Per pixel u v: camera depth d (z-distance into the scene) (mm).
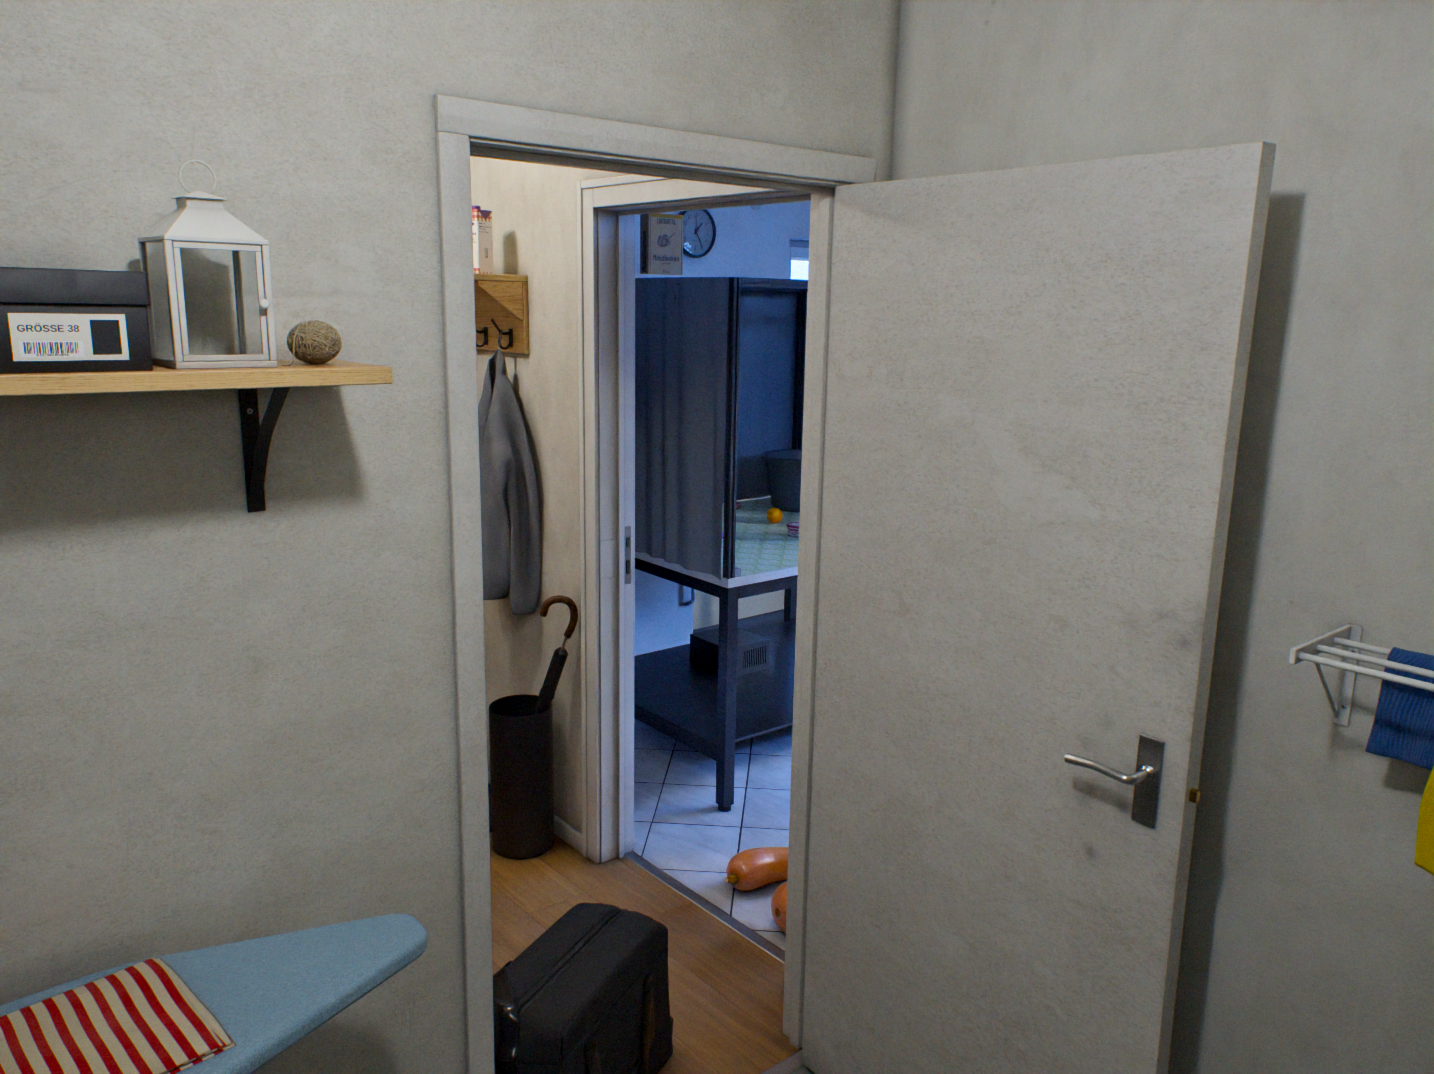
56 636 1404
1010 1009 2050
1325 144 1636
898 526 2127
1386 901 1701
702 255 5643
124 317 1233
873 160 2195
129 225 1379
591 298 3098
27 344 1176
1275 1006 1855
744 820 3763
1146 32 1818
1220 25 1729
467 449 1719
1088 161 1724
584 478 3237
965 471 1983
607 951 2373
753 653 4545
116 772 1479
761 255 5949
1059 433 1820
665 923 3137
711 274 5746
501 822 3467
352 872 1729
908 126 2205
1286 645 1764
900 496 2114
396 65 1559
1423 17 1527
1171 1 1782
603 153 1804
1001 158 2051
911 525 2100
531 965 2323
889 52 2189
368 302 1589
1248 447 1771
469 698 1799
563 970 2309
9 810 1405
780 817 3790
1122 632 1772
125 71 1349
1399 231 1577
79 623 1418
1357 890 1731
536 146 1723
